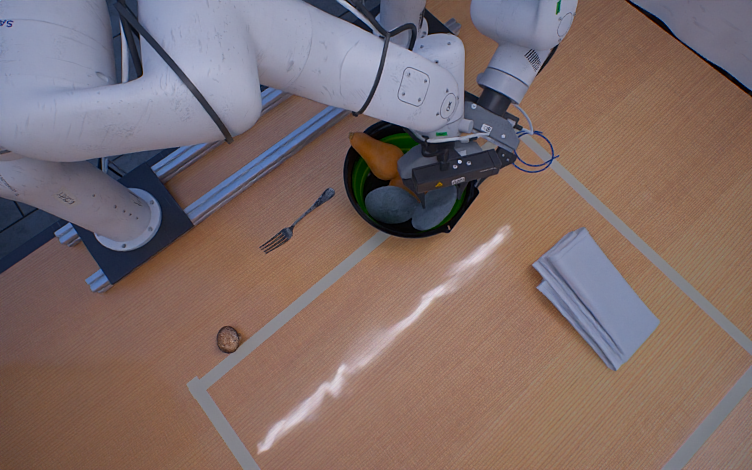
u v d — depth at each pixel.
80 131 0.279
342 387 0.716
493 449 0.689
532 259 0.789
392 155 0.729
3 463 0.676
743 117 0.889
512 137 0.644
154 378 0.718
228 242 0.794
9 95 0.260
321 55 0.370
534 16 0.502
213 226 0.803
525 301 0.764
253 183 0.827
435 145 0.603
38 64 0.269
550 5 0.482
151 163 0.846
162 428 0.694
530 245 0.797
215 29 0.282
